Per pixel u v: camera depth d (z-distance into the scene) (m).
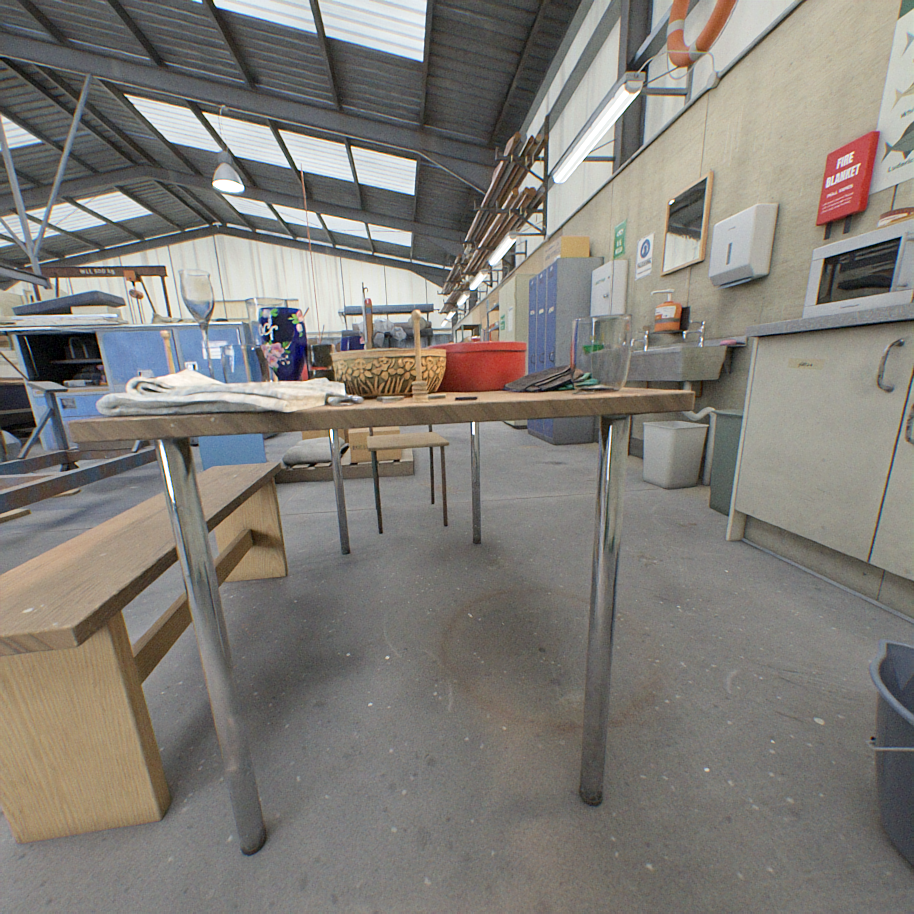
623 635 1.175
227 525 1.531
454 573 1.580
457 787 0.763
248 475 1.394
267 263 14.153
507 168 5.406
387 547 1.846
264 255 14.091
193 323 4.711
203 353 4.801
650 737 0.849
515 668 1.062
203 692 1.023
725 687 0.972
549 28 4.635
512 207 5.248
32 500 2.189
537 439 4.571
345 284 14.564
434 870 0.636
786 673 1.008
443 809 0.725
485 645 1.156
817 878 0.607
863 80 1.647
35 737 0.654
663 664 1.055
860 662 1.034
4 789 0.668
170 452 0.503
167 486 0.513
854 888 0.594
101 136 8.603
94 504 2.720
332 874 0.637
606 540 0.598
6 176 9.228
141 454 3.111
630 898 0.593
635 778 0.766
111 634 0.633
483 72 5.431
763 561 1.576
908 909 0.569
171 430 0.449
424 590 1.465
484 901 0.597
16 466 2.941
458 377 0.728
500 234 6.245
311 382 0.564
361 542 1.914
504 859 0.647
